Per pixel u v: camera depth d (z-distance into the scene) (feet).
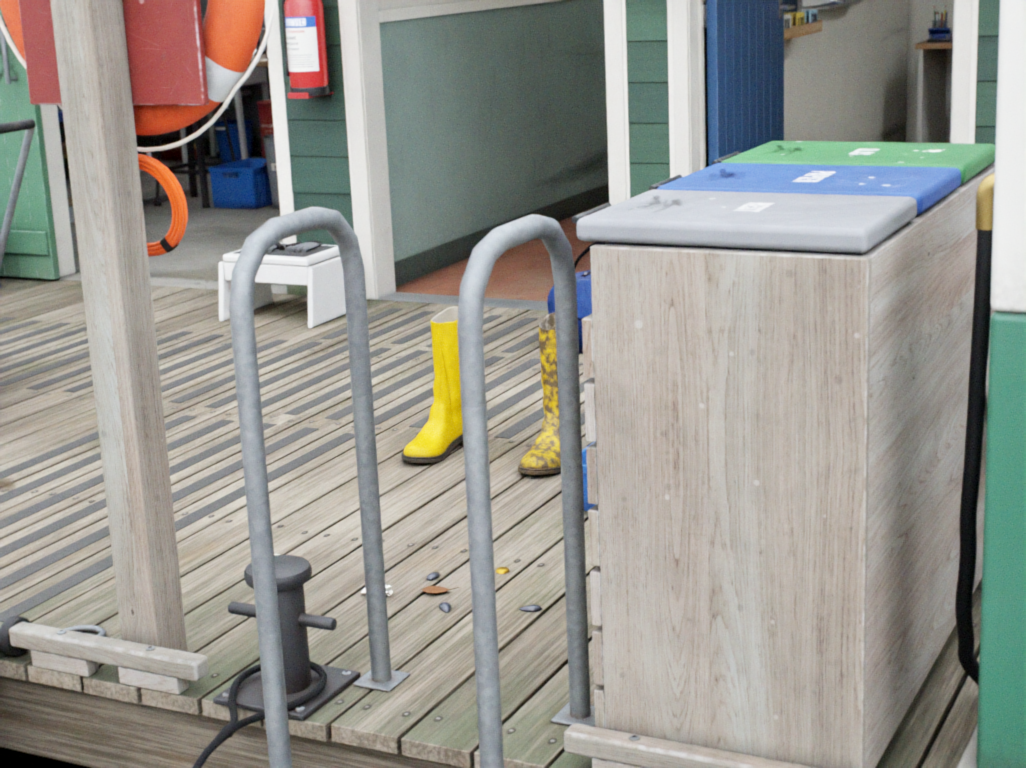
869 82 27.710
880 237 7.930
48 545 12.903
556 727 9.537
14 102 22.905
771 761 8.527
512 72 24.681
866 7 27.174
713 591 8.502
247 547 12.638
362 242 21.143
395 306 20.848
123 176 9.746
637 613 8.736
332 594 11.650
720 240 8.043
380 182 21.138
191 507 13.614
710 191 9.041
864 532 8.056
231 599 11.639
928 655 9.664
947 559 9.957
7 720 11.171
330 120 20.939
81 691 10.535
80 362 18.689
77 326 20.529
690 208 8.513
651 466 8.482
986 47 17.177
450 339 14.603
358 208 21.042
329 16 20.566
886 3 28.321
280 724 9.162
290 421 15.966
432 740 9.447
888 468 8.391
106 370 10.002
